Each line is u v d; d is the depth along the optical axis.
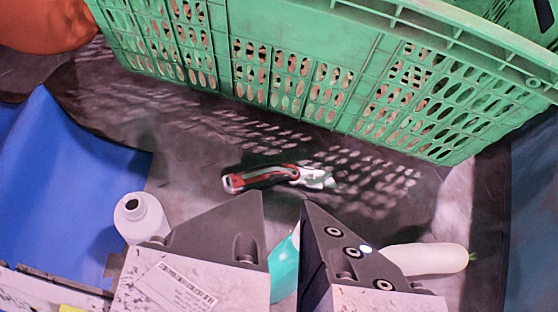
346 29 0.424
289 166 0.597
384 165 0.641
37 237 0.492
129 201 0.492
